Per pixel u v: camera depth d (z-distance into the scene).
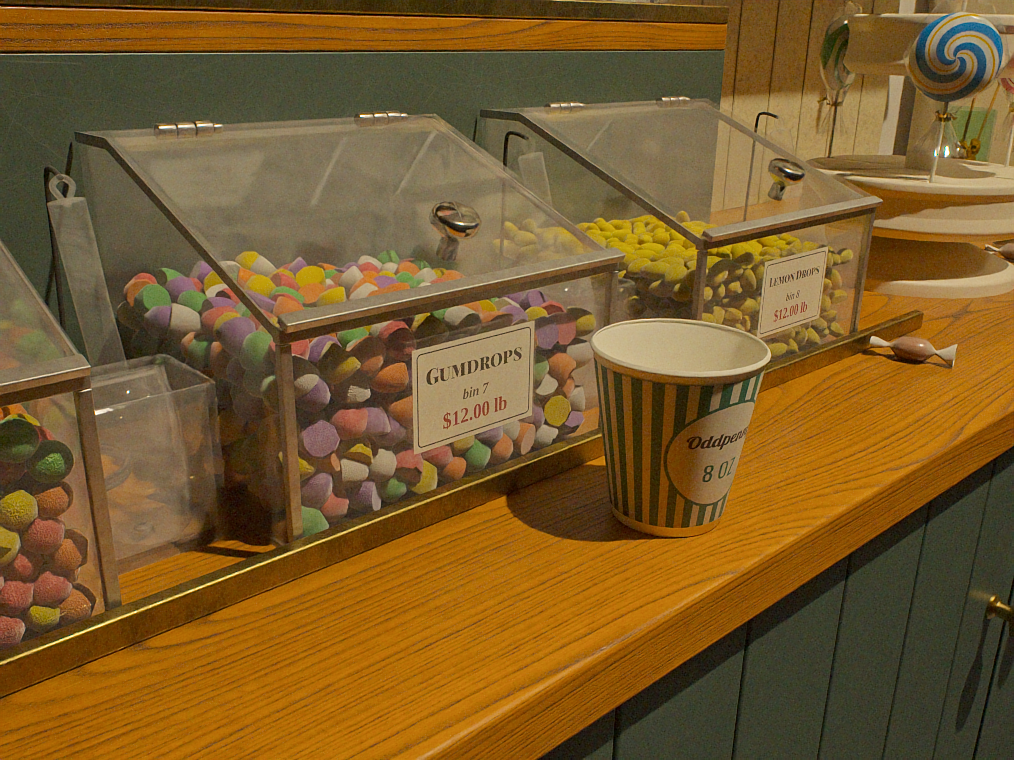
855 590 0.532
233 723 0.319
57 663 0.339
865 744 0.610
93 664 0.348
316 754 0.306
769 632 0.473
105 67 0.497
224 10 0.532
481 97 0.669
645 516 0.439
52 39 0.476
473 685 0.340
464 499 0.458
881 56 0.835
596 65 0.736
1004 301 0.844
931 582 0.614
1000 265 0.891
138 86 0.510
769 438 0.551
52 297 0.509
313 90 0.580
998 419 0.589
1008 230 0.833
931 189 0.816
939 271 0.861
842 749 0.585
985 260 0.888
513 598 0.392
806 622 0.499
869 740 0.613
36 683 0.337
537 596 0.394
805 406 0.599
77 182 0.502
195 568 0.410
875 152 1.487
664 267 0.596
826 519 0.462
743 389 0.411
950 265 0.868
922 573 0.598
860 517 0.486
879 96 1.450
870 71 0.852
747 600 0.426
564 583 0.403
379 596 0.392
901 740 0.657
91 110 0.497
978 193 0.812
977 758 0.807
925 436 0.557
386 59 0.609
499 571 0.411
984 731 0.799
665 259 0.607
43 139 0.486
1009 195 0.820
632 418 0.419
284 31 0.558
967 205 0.819
